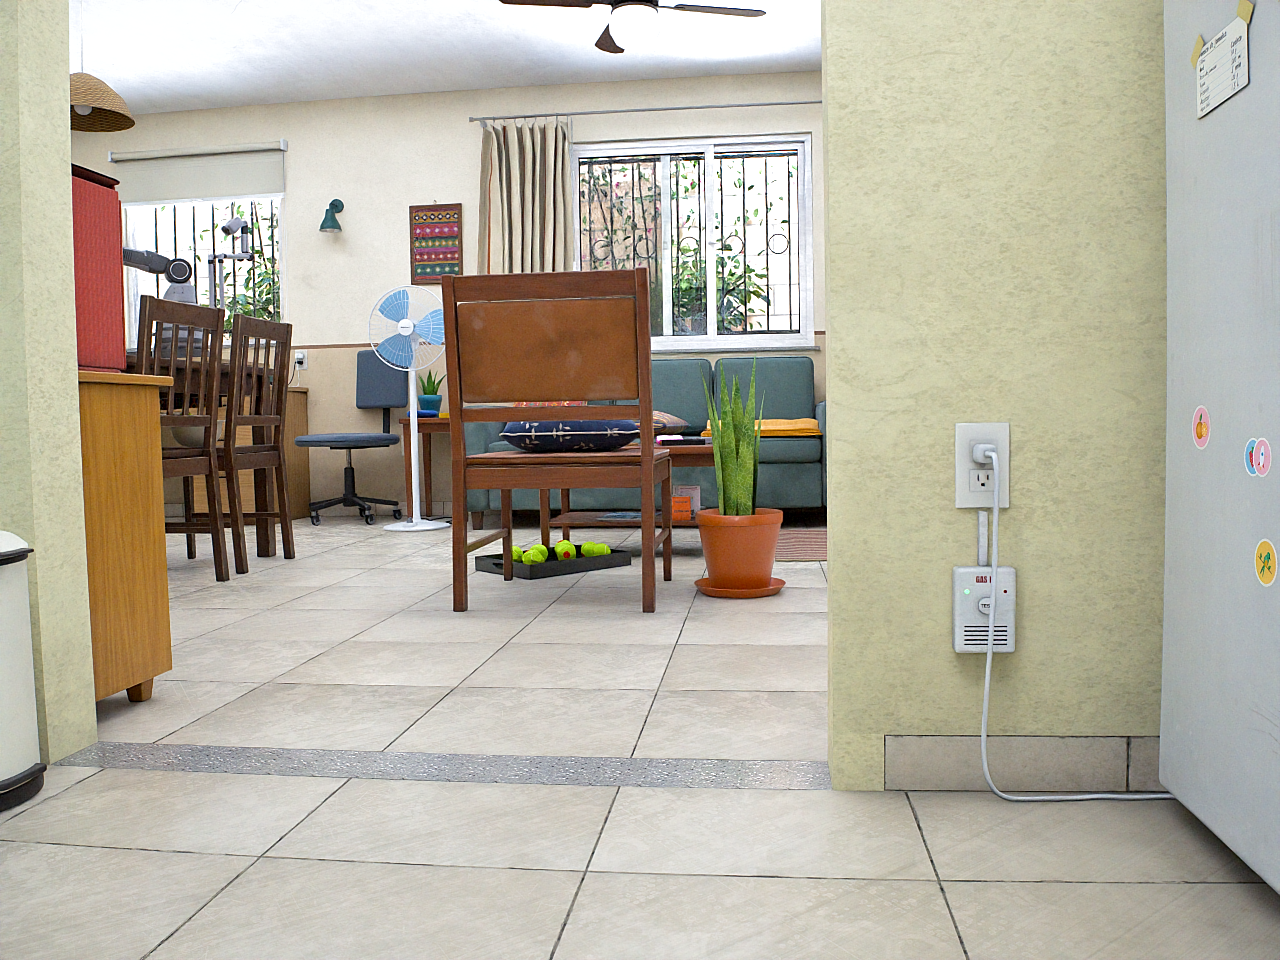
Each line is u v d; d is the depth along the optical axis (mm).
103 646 1750
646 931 1026
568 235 5468
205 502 5317
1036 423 1353
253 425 3736
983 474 1358
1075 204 1330
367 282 5742
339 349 5784
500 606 2884
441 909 1078
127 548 1824
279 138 5749
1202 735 1147
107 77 5193
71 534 1613
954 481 1370
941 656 1386
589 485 2784
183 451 3293
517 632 2524
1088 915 1031
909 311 1363
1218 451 1104
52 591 1565
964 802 1353
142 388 1875
